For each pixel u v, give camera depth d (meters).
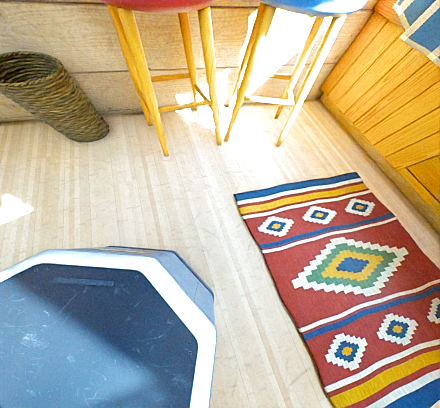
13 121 0.662
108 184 0.578
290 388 0.390
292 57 0.638
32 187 0.552
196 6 0.275
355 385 0.398
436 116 0.486
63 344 0.204
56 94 0.453
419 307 0.483
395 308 0.477
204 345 0.215
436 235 0.592
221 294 0.461
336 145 0.748
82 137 0.610
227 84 0.694
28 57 0.466
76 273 0.238
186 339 0.216
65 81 0.456
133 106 0.705
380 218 0.598
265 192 0.605
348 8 0.306
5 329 0.206
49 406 0.182
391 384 0.403
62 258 0.246
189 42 0.441
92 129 0.600
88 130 0.593
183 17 0.387
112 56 0.518
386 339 0.443
